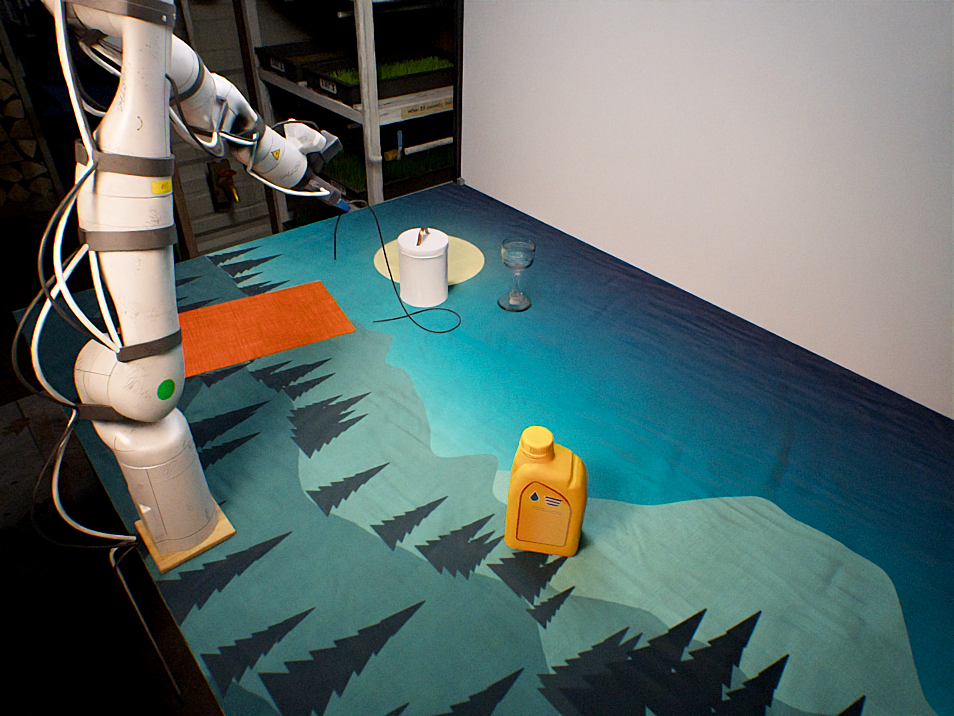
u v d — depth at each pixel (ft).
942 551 3.185
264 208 9.344
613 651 2.722
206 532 3.057
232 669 2.613
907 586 3.019
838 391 4.171
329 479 3.441
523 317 4.758
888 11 3.457
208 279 5.058
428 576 2.985
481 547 3.123
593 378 4.203
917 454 3.728
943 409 4.000
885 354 4.142
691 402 4.039
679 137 4.674
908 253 3.822
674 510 3.342
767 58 4.013
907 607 2.931
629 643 2.753
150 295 2.341
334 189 3.606
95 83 12.100
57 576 6.261
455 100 6.294
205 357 4.249
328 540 3.129
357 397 3.982
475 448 3.659
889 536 3.249
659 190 4.972
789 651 2.746
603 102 5.060
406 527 3.205
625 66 4.792
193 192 8.556
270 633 2.741
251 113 3.142
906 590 3.002
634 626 2.816
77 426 3.705
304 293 4.924
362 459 3.565
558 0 5.023
